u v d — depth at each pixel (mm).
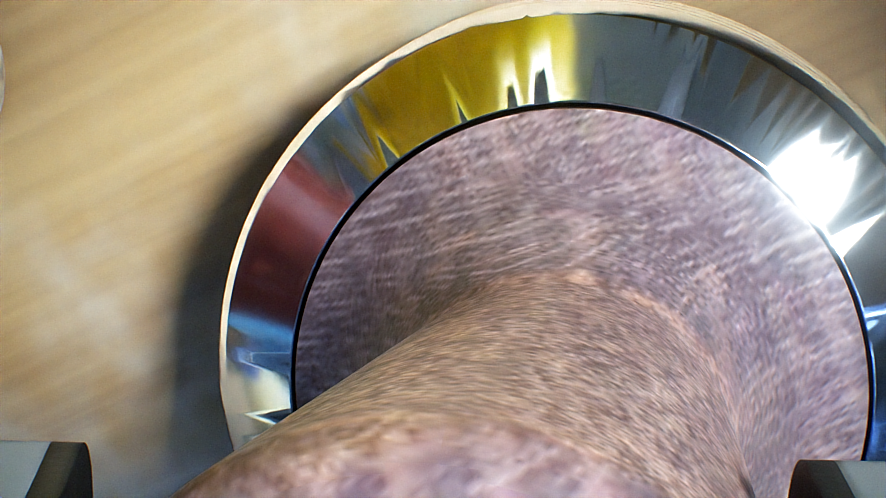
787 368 166
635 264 161
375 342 169
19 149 193
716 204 168
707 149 170
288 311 178
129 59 190
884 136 181
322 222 176
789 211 170
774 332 166
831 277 170
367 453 98
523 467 97
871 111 182
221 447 195
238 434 184
